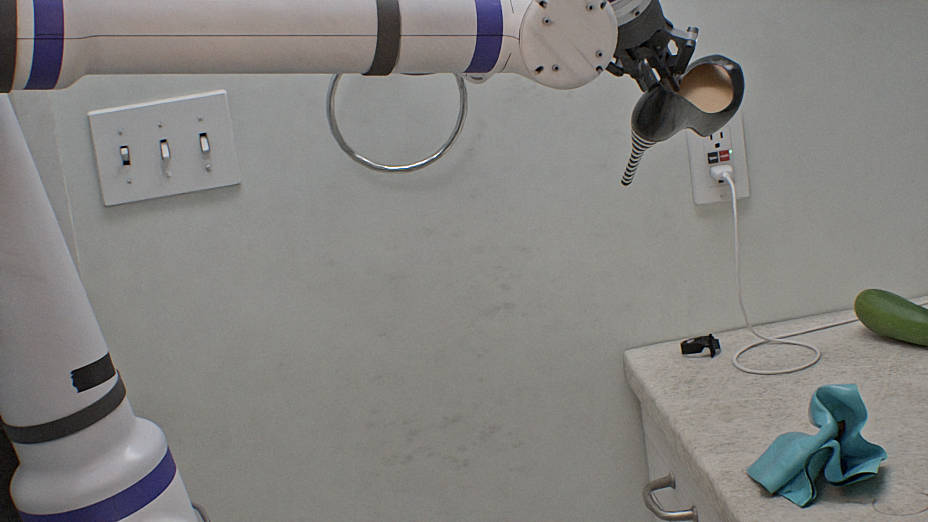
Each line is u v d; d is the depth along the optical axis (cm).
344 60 233.2
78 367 243.0
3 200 236.5
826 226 316.7
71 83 224.9
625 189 311.3
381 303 310.4
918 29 311.7
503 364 315.0
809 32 309.6
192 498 313.3
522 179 308.9
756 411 291.2
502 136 307.1
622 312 315.6
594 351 316.4
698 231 314.3
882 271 319.5
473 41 236.5
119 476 244.9
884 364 300.1
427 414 315.2
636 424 319.9
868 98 313.1
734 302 317.6
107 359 246.7
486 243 310.4
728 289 317.0
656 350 314.8
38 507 245.7
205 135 301.3
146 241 303.7
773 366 304.2
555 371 316.3
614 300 315.0
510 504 320.2
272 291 307.8
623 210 312.0
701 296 316.7
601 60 238.9
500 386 315.7
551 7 235.8
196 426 310.9
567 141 308.5
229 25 227.6
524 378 315.9
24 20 219.5
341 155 304.6
